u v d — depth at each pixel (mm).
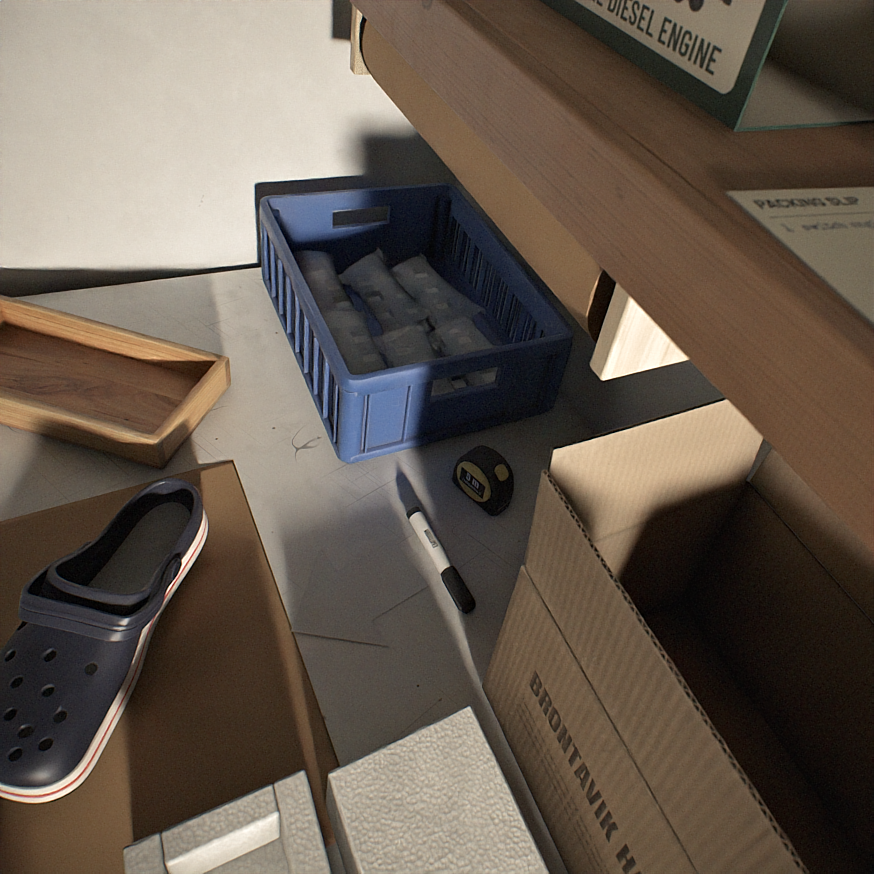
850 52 490
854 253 321
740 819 375
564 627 530
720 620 767
